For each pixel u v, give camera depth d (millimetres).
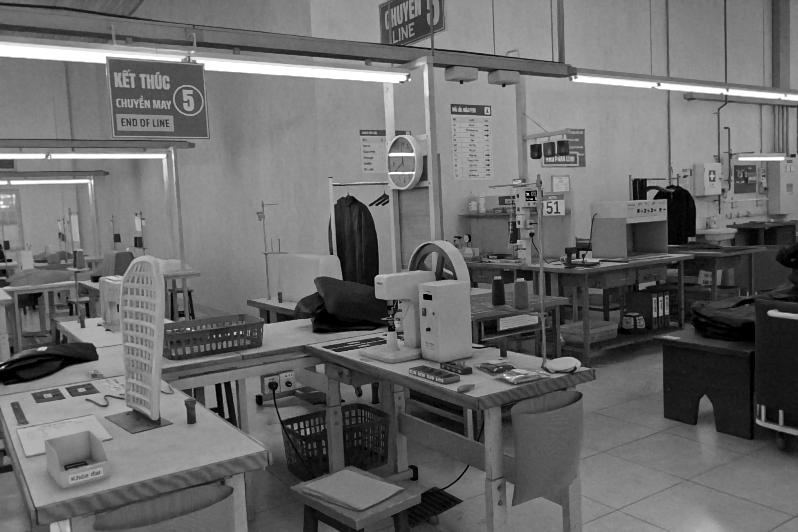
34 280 7000
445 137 7242
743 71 10216
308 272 4478
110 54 2952
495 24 7551
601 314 7998
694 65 9553
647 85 6947
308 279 4474
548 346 6401
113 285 3843
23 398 2419
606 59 8560
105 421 2091
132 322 2141
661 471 3391
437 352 2640
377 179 6804
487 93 7531
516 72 4217
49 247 10504
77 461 1741
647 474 3361
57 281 7144
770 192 10654
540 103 7974
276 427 4388
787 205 10664
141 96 2964
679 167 9465
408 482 3408
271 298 4907
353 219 5081
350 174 6634
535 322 4116
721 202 10049
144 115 2974
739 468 3378
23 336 7916
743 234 10401
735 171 10186
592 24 8395
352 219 5093
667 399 4165
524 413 2248
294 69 3420
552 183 8111
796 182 10782
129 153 7570
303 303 3539
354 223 5074
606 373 5320
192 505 1655
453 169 7314
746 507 2960
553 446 2214
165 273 7610
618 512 2974
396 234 4087
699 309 4172
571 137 8274
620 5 8660
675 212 8777
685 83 7257
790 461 3434
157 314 1955
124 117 2930
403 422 3328
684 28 9395
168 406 2223
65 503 1502
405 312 2872
